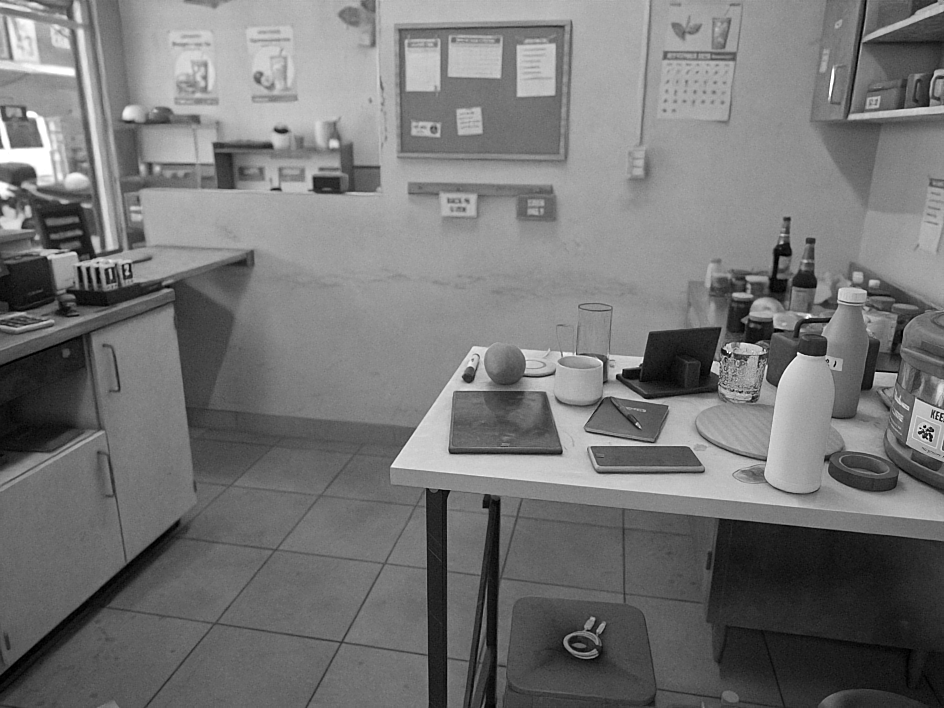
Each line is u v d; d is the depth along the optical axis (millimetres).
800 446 903
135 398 2205
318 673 1912
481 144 2840
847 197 2645
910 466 967
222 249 3161
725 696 1490
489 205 2916
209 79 6068
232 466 3098
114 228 6268
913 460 963
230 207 3144
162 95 6194
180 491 2478
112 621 2108
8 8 5022
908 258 2250
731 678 1905
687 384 1274
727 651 2005
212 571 2354
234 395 3420
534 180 2852
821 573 1791
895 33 1936
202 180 6349
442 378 3179
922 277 2140
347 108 5910
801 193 2672
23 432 2028
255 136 6135
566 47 2670
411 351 3171
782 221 2713
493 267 2988
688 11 2570
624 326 2950
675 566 2401
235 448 3275
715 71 2609
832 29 2358
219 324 3324
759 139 2648
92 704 1801
